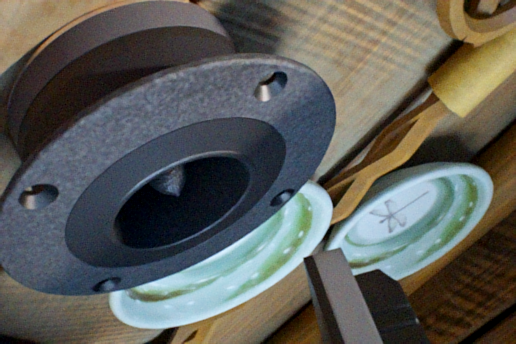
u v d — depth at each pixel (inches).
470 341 18.45
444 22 9.17
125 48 6.59
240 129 6.75
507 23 9.85
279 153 7.52
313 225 11.86
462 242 15.62
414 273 16.11
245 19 8.13
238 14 8.00
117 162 6.25
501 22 9.81
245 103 6.50
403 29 9.92
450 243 15.31
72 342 13.15
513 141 14.57
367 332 3.92
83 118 5.67
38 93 6.75
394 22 9.66
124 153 6.19
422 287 18.01
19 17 6.50
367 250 15.08
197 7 7.38
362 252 15.02
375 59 10.21
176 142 6.39
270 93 6.65
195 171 8.18
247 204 8.06
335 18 8.95
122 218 7.66
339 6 8.78
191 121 6.30
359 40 9.61
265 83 6.63
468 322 17.15
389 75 10.79
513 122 14.95
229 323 16.54
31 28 6.68
